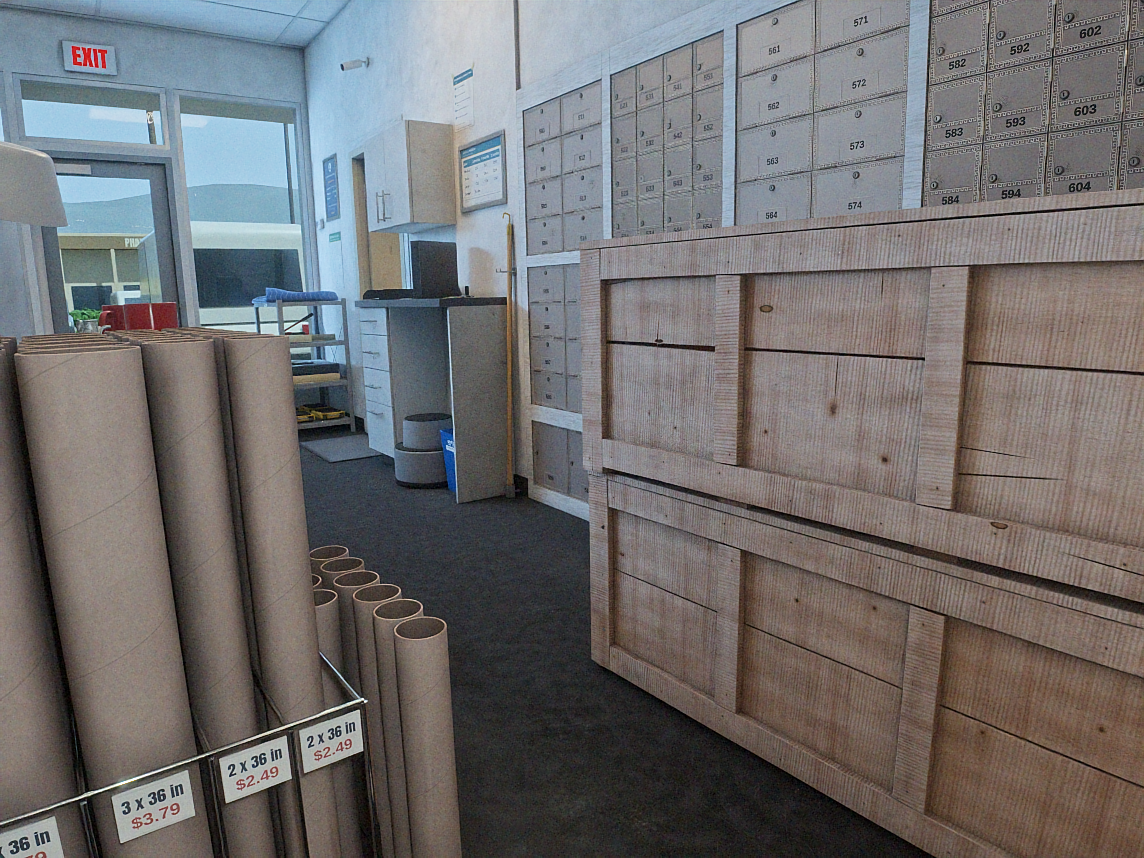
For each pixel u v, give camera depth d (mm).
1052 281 987
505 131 3389
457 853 779
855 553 1282
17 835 467
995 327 1054
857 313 1223
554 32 3019
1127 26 1418
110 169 5067
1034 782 1098
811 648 1406
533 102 3174
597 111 2840
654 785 1473
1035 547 1032
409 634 761
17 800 486
